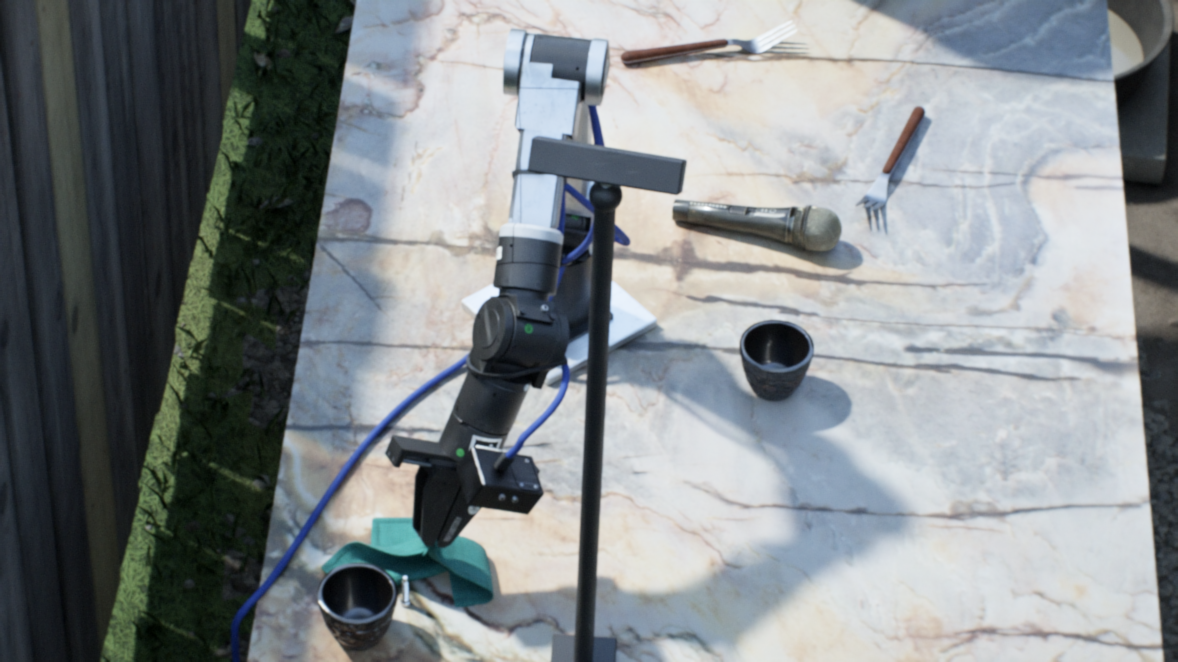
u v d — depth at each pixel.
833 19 3.884
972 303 3.556
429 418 3.412
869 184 3.684
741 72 3.812
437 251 3.587
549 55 3.148
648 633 3.219
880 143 3.733
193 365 4.510
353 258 3.575
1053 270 3.596
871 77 3.813
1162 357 4.580
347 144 3.704
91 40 3.708
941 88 3.803
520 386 3.126
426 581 3.257
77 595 3.875
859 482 3.368
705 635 3.220
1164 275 4.698
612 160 2.743
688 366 3.476
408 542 3.250
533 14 3.873
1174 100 4.963
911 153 3.723
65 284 3.661
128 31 3.957
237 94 4.909
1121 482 3.379
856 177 3.692
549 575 3.267
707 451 3.391
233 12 4.800
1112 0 4.975
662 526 3.317
